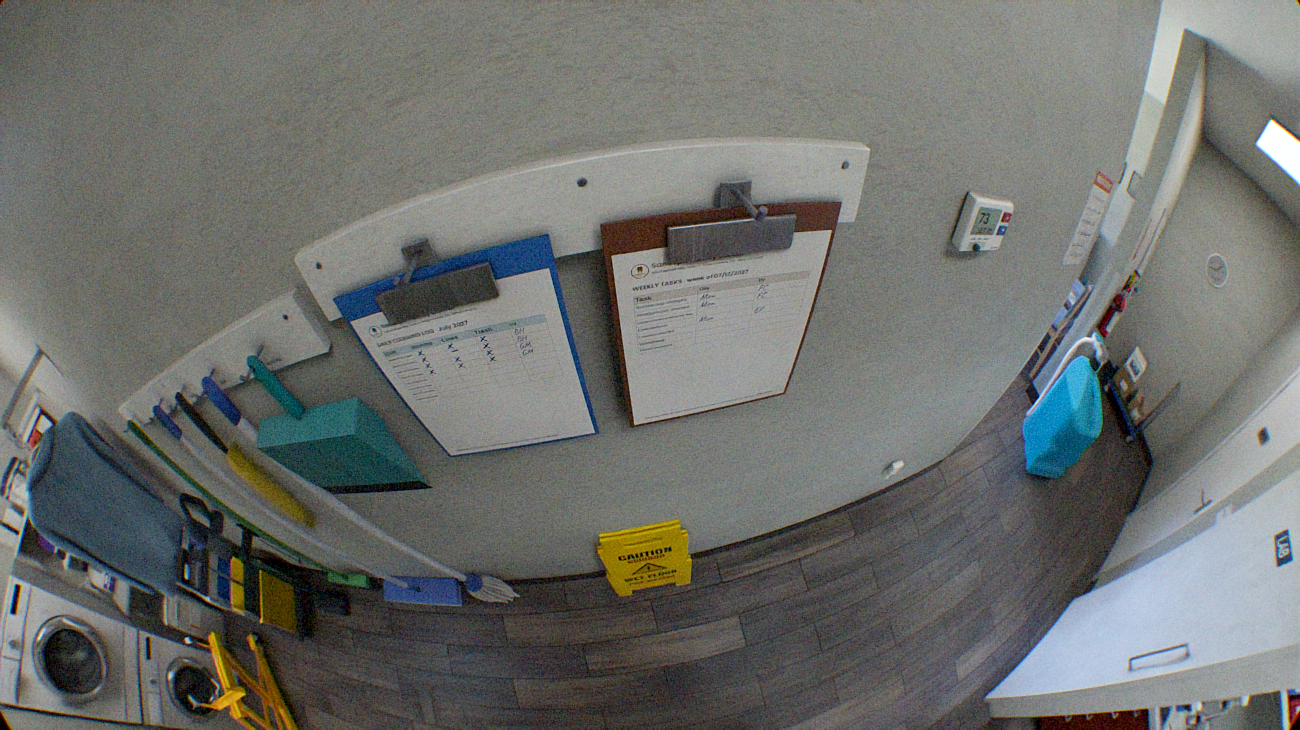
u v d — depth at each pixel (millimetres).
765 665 1198
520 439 547
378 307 330
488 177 286
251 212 213
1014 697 538
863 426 865
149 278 151
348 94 190
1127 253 709
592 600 1422
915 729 790
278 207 229
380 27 158
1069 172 342
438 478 652
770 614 1341
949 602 1190
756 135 314
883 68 257
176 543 432
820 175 334
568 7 199
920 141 324
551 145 290
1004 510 1399
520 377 451
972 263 500
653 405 546
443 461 610
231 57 83
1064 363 1280
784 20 224
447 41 193
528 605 1399
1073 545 1068
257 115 149
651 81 263
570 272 393
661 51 243
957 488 1550
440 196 280
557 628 1340
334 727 723
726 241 361
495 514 814
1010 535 1298
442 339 382
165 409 285
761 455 829
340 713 808
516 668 1208
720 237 356
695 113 291
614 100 271
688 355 482
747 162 316
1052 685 376
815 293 445
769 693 1110
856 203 365
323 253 273
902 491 1599
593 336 467
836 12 213
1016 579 1125
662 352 468
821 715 992
